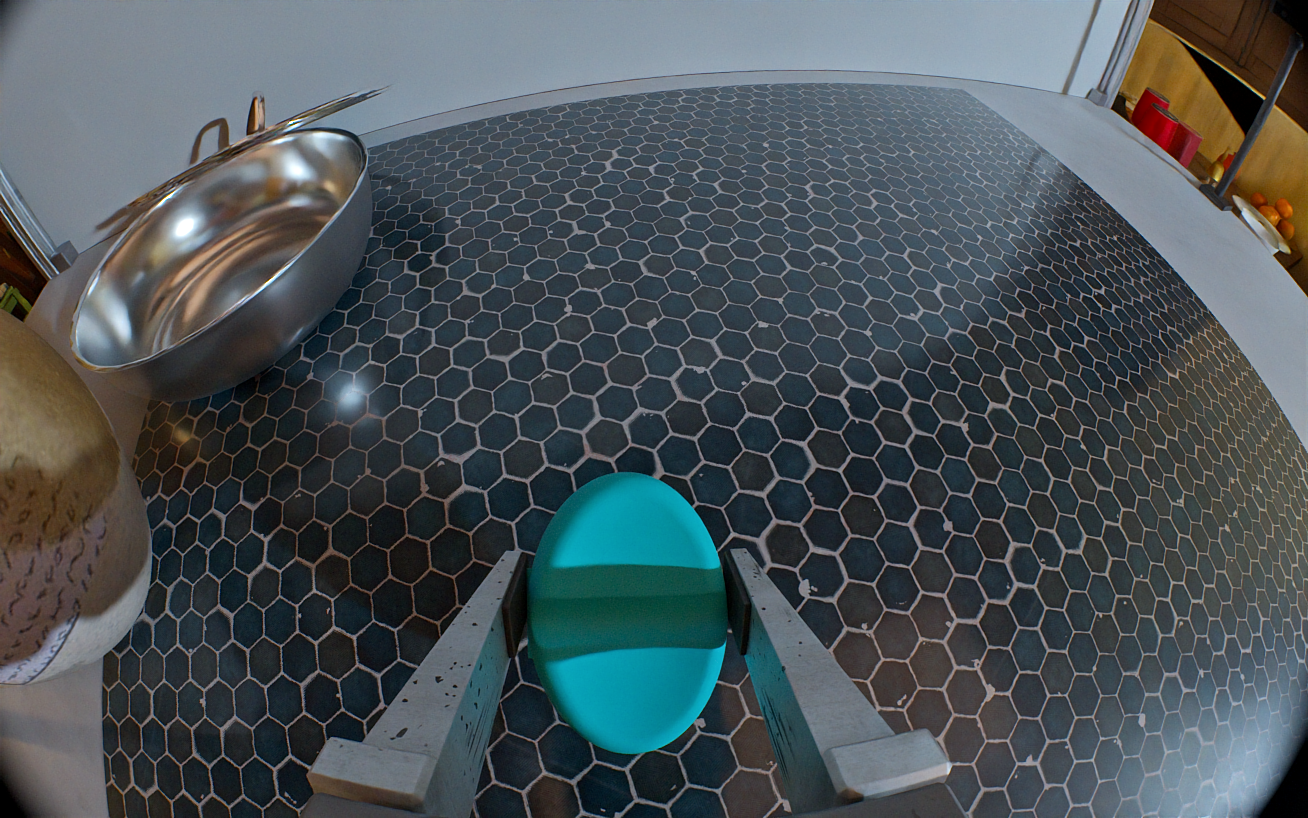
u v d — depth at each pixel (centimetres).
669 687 13.7
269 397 27.1
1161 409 25.6
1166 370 27.8
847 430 25.5
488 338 29.5
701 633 14.4
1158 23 88.4
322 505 23.1
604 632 14.3
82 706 14.4
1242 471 22.0
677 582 14.7
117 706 15.0
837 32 52.9
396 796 6.0
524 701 18.1
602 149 42.5
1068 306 31.5
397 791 6.1
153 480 23.3
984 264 33.9
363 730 16.9
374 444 25.2
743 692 18.3
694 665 13.9
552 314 30.5
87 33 24.6
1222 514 20.4
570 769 16.5
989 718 16.5
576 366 28.2
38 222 34.5
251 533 21.9
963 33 54.9
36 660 9.5
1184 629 16.8
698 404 26.6
